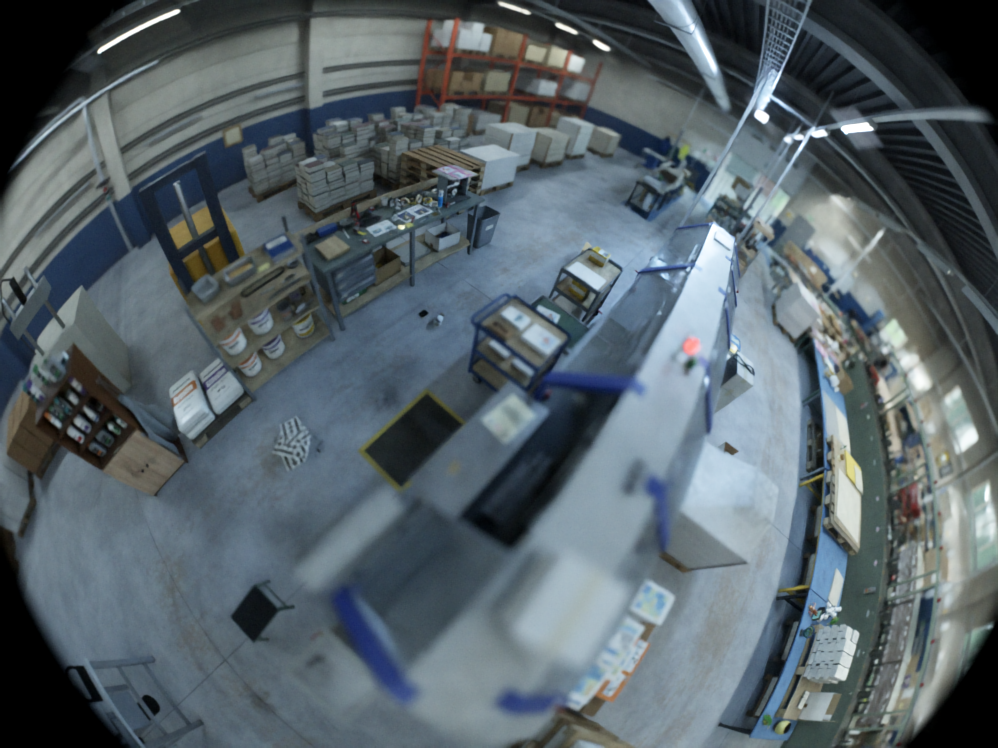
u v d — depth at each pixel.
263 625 1.270
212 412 2.018
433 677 0.695
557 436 2.157
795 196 7.661
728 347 2.689
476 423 1.951
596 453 1.316
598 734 1.124
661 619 1.570
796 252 6.941
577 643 0.675
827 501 2.557
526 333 2.467
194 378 1.969
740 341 4.387
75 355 0.590
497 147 5.335
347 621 0.911
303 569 0.859
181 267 1.774
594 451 1.319
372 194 4.599
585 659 0.647
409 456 2.573
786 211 8.228
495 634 0.835
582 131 7.330
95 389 0.776
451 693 0.669
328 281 2.501
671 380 1.666
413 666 0.707
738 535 1.864
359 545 0.982
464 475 1.752
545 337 2.489
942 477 2.942
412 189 3.296
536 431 2.143
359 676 0.942
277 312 2.394
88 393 0.706
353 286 2.806
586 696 1.223
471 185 4.658
